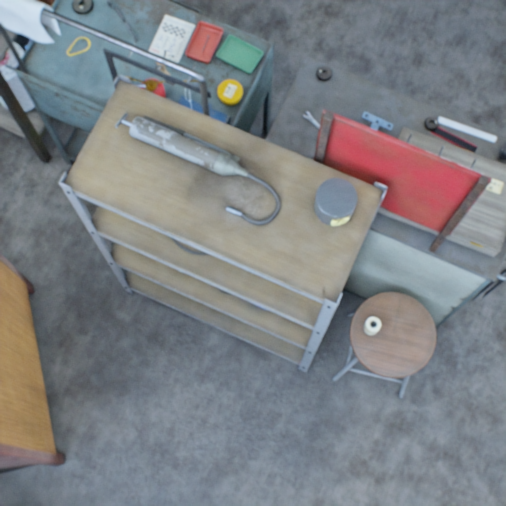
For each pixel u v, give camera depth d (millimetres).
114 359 3228
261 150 2205
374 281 2989
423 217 2314
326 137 2064
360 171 2213
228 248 2128
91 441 3140
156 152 2201
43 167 3452
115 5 2702
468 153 2494
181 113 2234
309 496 3090
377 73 3588
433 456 3134
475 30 3651
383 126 2586
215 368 3222
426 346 2798
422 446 3145
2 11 2199
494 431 3163
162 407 3178
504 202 2450
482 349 3251
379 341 2802
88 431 3150
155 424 3160
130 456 3125
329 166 2272
